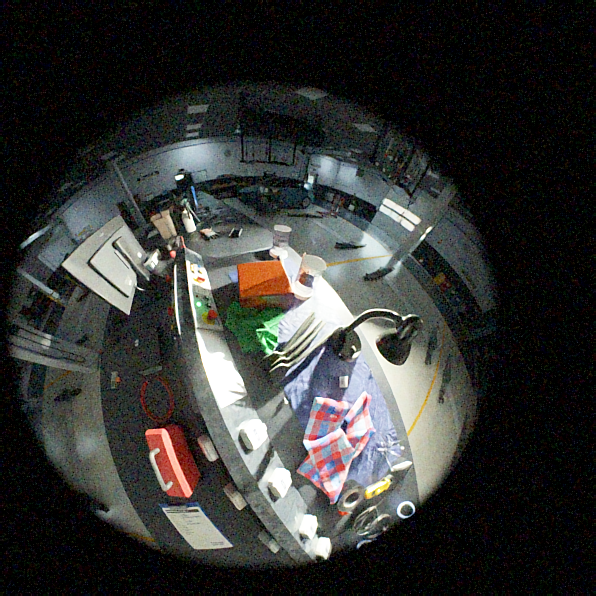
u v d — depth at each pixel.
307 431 0.316
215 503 0.177
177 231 0.969
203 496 0.189
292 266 0.661
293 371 0.417
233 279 0.611
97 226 2.821
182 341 0.361
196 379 0.311
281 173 4.796
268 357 0.367
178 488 0.144
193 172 3.435
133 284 0.419
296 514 0.127
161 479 0.135
